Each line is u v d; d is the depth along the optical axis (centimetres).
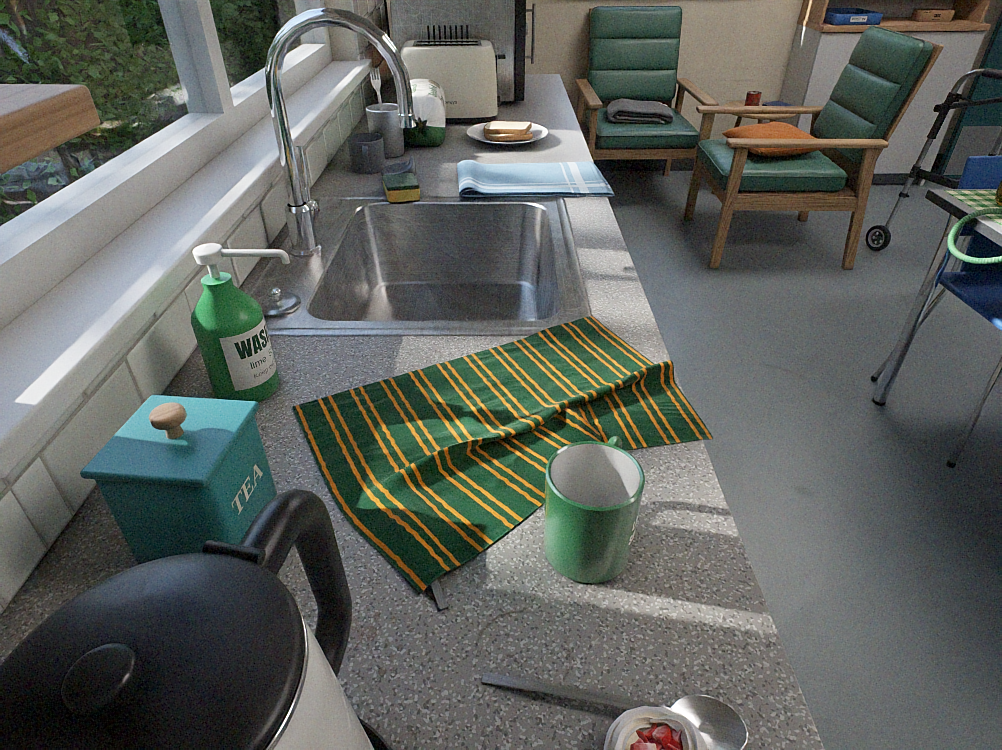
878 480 190.9
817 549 169.8
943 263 189.7
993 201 177.2
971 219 169.0
